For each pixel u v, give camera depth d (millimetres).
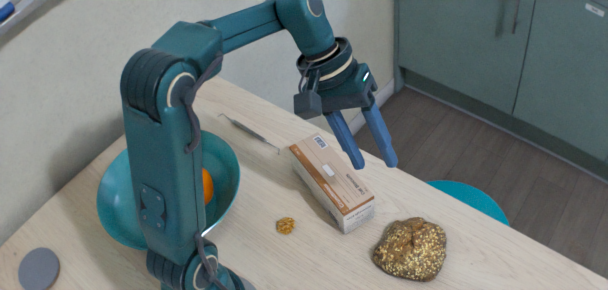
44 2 726
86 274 830
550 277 737
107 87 1002
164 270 567
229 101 1089
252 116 1051
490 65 1709
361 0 1646
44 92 879
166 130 459
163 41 486
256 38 554
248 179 942
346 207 805
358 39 1736
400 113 2056
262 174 946
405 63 1989
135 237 842
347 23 1637
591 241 1551
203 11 1130
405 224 811
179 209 506
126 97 458
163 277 572
